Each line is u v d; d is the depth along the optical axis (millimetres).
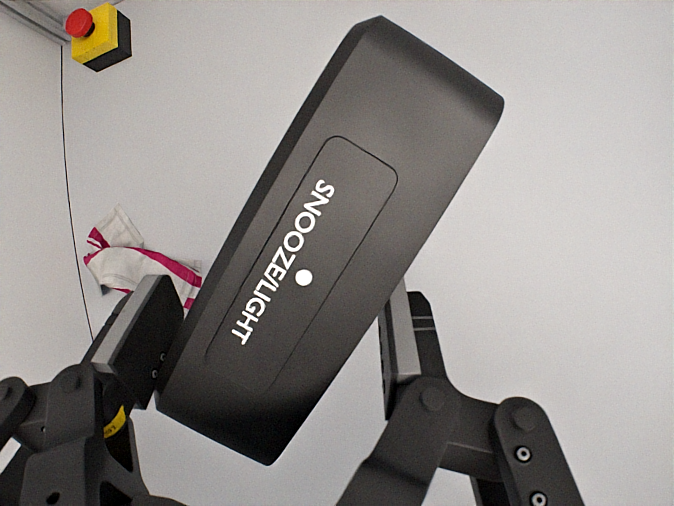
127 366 84
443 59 81
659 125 359
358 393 418
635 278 370
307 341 91
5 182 363
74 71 465
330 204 83
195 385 93
